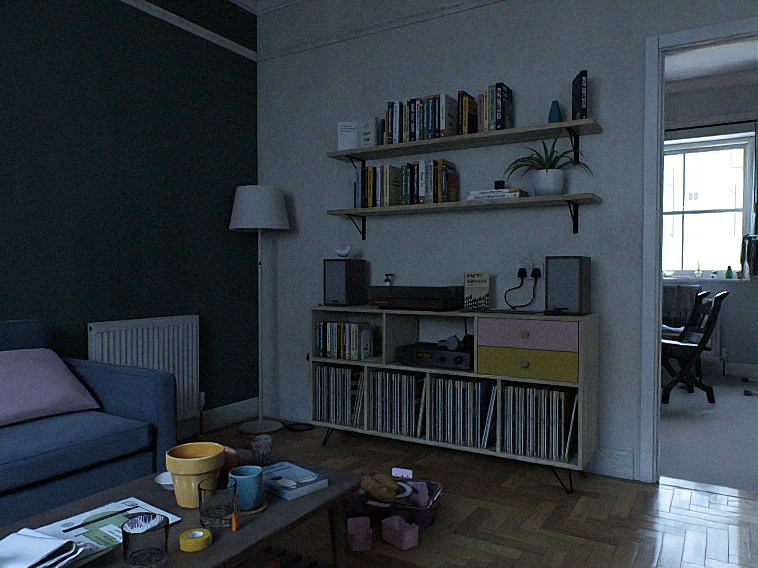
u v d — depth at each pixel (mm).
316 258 3705
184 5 3396
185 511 1383
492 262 3097
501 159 3058
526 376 2621
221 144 3660
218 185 3644
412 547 2076
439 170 3037
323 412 3245
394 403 3008
